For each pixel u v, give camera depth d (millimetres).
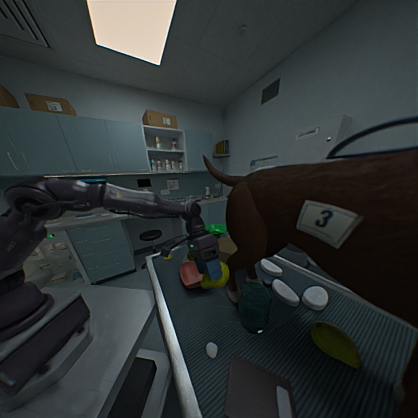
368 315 352
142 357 828
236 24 1057
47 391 336
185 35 1111
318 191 179
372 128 155
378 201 133
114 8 883
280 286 431
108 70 1393
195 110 2089
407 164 126
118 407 587
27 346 315
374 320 339
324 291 396
